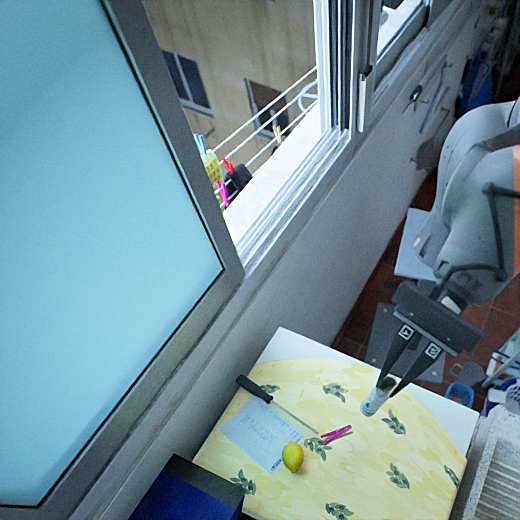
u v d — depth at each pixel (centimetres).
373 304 199.3
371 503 77.6
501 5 184.7
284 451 76.3
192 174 54.1
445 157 89.9
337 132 100.7
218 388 87.3
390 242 208.1
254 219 91.5
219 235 66.0
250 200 93.9
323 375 88.5
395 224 204.3
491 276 42.6
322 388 87.2
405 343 49.2
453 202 43.8
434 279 118.9
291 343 91.5
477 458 92.7
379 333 190.8
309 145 103.4
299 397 85.9
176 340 67.2
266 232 86.2
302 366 89.1
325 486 78.4
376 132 114.4
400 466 81.0
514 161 38.8
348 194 114.4
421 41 122.3
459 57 178.4
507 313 202.2
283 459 76.3
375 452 81.9
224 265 71.9
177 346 68.3
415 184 209.8
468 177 41.8
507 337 196.1
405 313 47.6
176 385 72.0
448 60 160.8
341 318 177.3
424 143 178.1
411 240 124.8
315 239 104.7
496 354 179.6
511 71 295.0
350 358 90.8
